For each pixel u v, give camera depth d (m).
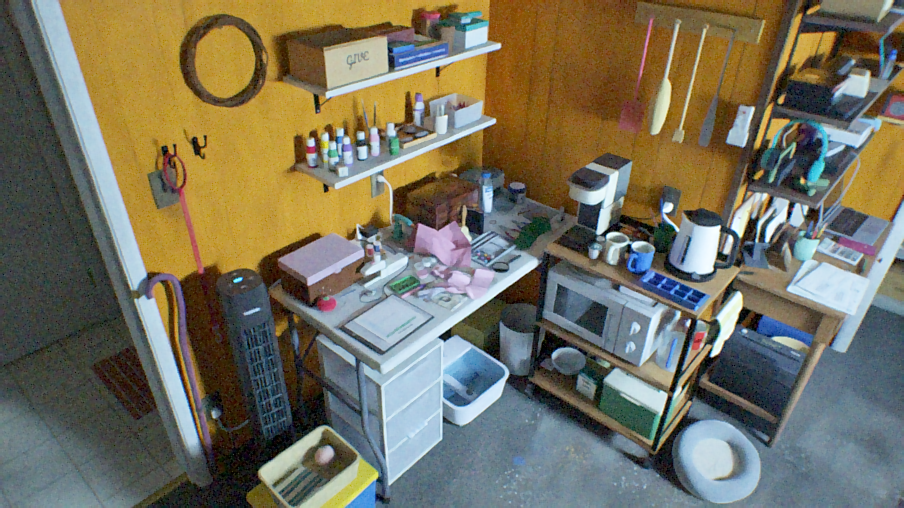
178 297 1.826
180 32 1.578
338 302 2.052
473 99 2.628
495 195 2.709
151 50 1.541
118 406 2.604
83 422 2.527
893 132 2.484
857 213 2.632
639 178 2.326
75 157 1.545
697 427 2.443
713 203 2.166
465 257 2.287
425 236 2.259
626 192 2.391
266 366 1.957
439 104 2.470
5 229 2.580
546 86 2.442
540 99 2.487
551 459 2.410
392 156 2.094
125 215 1.643
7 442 2.433
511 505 2.233
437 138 2.241
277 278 2.164
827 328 2.109
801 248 2.307
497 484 2.308
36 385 2.700
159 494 2.241
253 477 2.286
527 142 2.624
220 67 1.698
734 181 2.076
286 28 1.808
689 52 2.009
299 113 1.962
